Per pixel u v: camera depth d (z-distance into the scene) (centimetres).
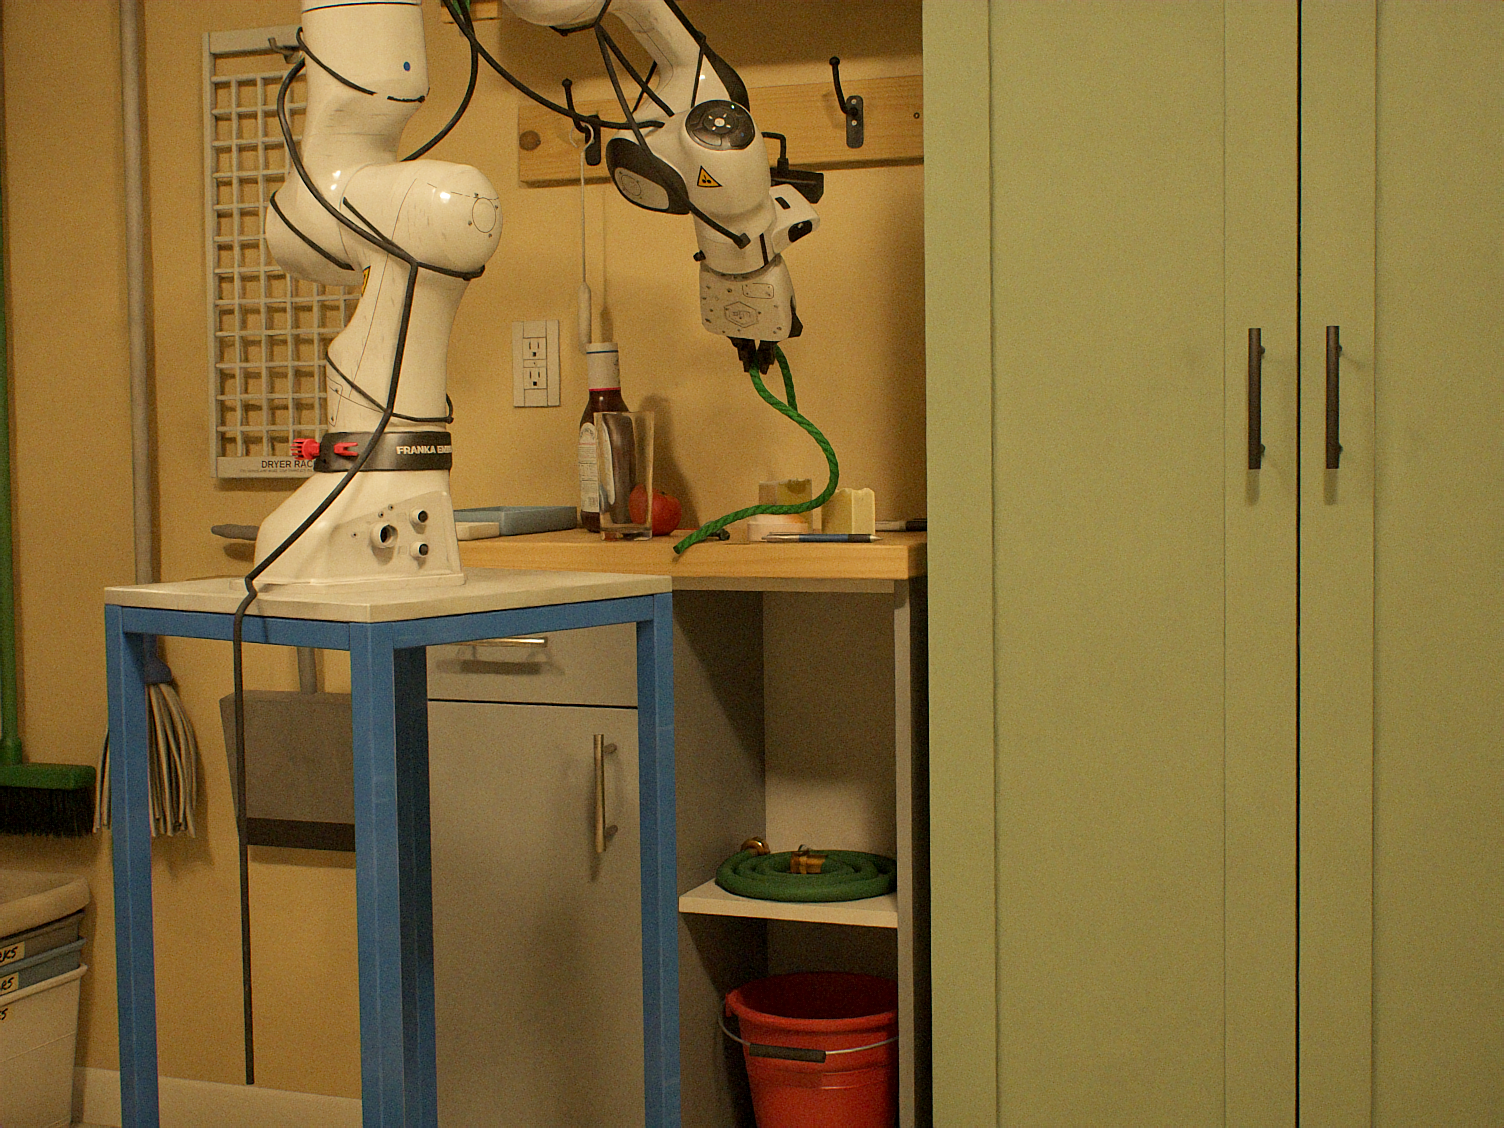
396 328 194.3
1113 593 218.1
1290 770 211.9
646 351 281.5
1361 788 209.5
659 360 280.9
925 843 244.3
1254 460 206.9
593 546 246.6
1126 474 216.8
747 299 233.4
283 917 308.1
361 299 194.3
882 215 268.4
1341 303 207.2
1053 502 219.8
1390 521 207.6
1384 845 209.8
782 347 274.4
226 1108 313.0
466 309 290.9
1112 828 219.7
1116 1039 220.9
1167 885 218.0
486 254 194.0
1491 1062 207.4
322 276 200.6
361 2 191.4
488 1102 259.3
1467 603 205.5
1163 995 218.8
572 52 282.6
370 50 192.0
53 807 314.8
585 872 252.4
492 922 257.5
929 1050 246.6
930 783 225.7
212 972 313.3
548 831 253.9
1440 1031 209.0
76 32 311.5
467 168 192.5
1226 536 212.7
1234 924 214.9
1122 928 220.0
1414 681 207.8
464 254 191.9
